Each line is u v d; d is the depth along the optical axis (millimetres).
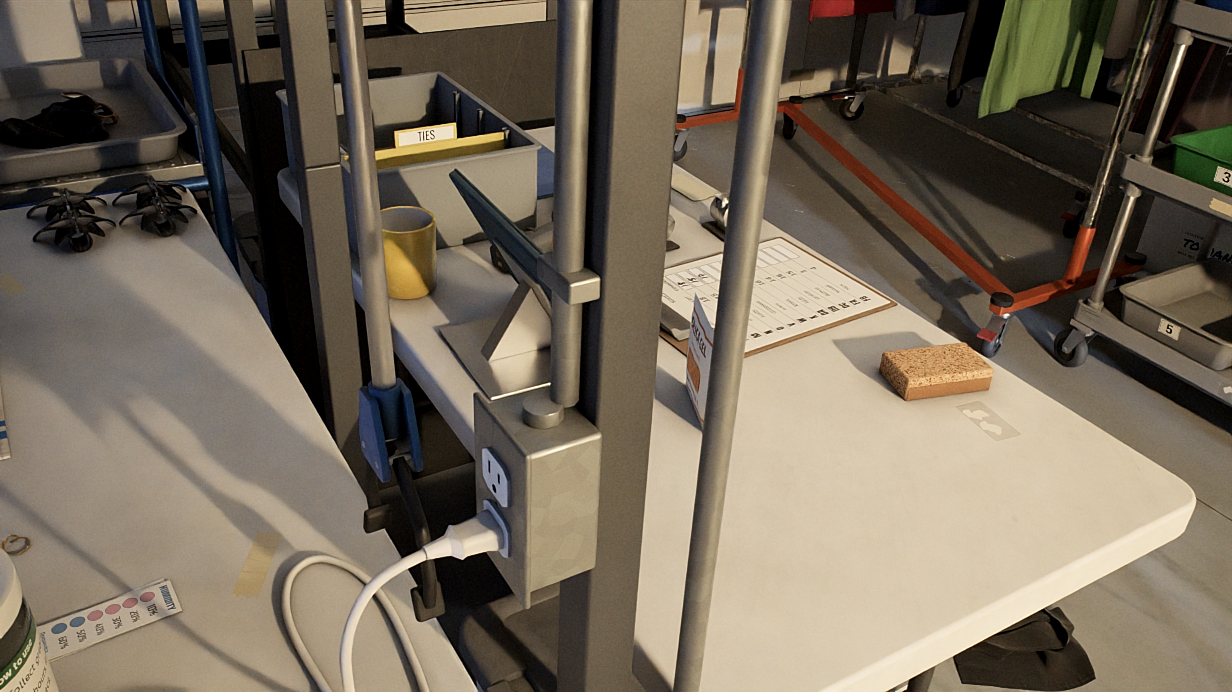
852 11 3011
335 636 814
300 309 1861
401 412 713
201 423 1043
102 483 957
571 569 616
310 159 1048
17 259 1323
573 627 687
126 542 892
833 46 4363
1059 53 2614
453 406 1098
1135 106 4469
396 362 1705
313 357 1908
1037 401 1152
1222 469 2290
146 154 1572
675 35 484
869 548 931
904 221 3376
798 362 1199
